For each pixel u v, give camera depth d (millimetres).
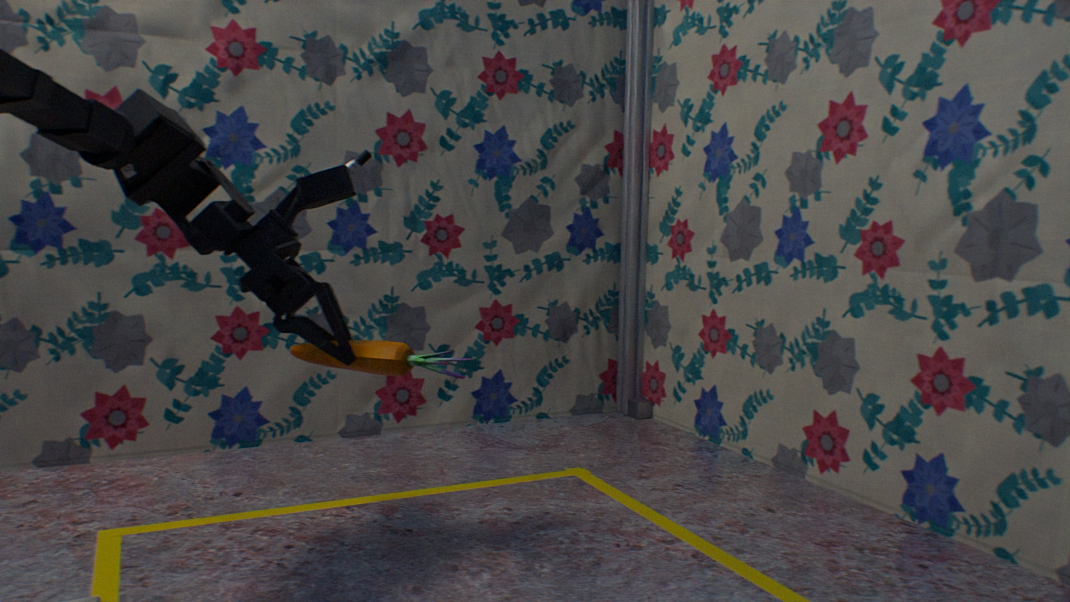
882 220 837
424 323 1120
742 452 1044
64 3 901
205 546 721
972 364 749
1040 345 691
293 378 1049
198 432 1004
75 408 943
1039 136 687
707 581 670
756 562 709
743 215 1032
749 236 1022
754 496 883
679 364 1164
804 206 936
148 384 974
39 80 537
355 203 1063
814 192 921
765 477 950
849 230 876
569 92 1184
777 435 985
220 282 999
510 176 1155
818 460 925
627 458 1017
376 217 1077
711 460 1015
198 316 992
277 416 1044
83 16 910
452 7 1095
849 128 873
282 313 687
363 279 1077
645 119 1210
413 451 1029
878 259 842
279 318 688
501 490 887
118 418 963
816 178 918
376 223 1077
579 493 882
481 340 1159
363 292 1078
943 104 769
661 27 1184
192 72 964
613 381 1263
